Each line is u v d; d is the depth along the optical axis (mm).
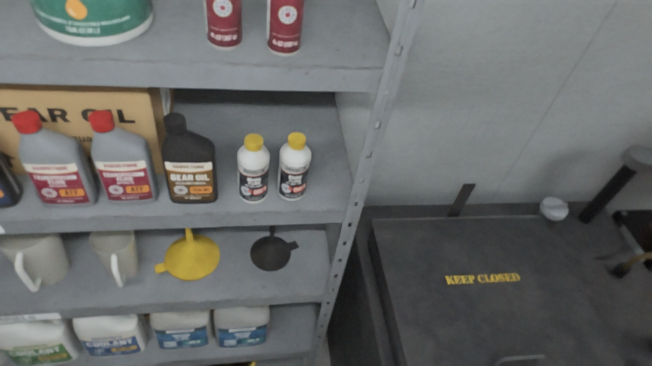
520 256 1479
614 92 1476
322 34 801
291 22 703
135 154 875
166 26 760
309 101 1268
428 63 1302
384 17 1179
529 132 1567
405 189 1717
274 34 721
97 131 831
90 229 975
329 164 1122
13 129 904
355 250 1597
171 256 1306
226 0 677
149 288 1272
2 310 1192
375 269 1489
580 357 1281
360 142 1502
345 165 1126
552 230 1720
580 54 1346
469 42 1267
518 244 1509
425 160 1608
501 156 1642
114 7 668
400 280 1369
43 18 676
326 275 1358
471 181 1729
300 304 1727
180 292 1274
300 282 1334
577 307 1382
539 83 1409
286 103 1251
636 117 1576
